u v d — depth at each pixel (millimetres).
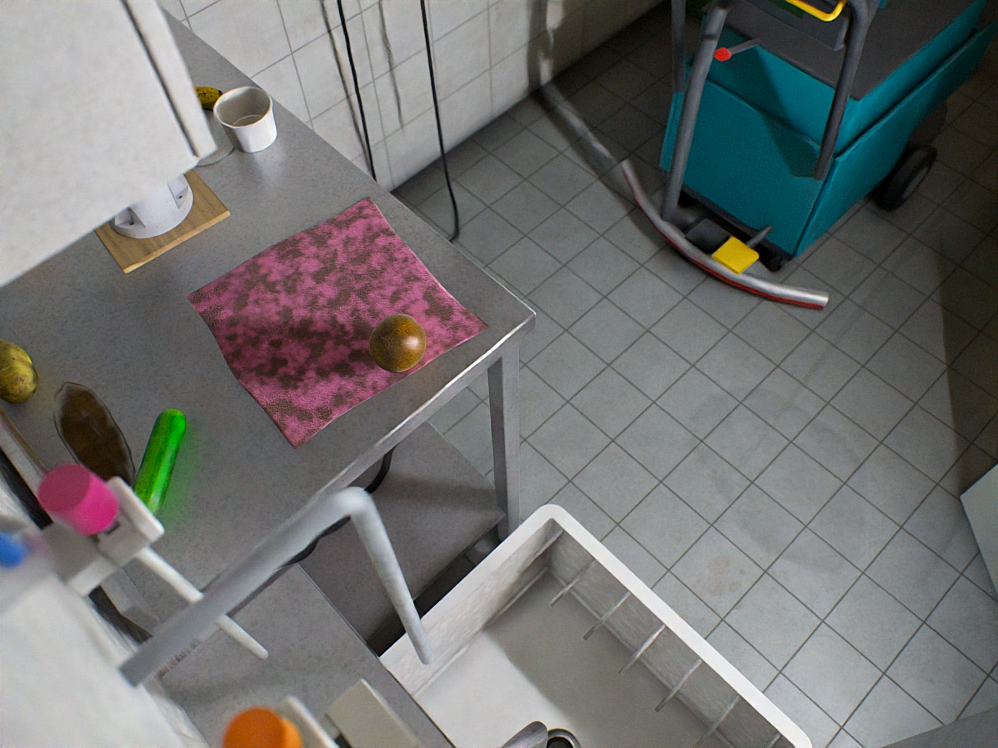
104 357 1151
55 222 562
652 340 2202
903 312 2225
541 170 2520
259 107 1359
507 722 1707
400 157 2426
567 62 2728
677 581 1875
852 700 1739
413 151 2451
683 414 2088
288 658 940
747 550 1907
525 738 994
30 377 1098
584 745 1682
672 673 1670
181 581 692
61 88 507
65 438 1089
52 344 1164
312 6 1875
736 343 2190
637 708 1714
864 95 1727
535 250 2365
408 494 1774
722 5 1739
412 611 837
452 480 1788
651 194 2460
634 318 2238
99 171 562
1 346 1111
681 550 1911
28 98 497
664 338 2204
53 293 1210
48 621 458
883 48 1795
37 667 385
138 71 536
